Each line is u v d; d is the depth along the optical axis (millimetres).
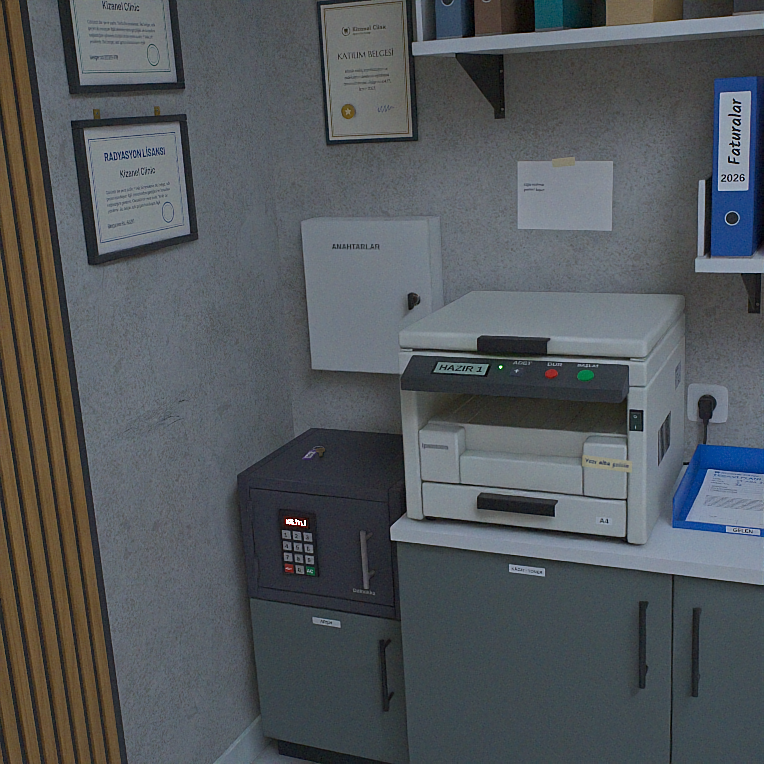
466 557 2092
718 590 1903
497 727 2162
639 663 1954
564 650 2057
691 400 2344
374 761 2561
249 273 2549
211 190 2384
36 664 1926
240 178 2491
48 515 1935
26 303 1868
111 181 2053
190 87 2291
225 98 2417
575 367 1906
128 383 2147
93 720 2081
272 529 2424
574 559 1985
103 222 2037
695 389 2335
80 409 2012
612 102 2262
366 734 2464
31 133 1847
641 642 1940
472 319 2110
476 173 2420
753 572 1855
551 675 2082
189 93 2288
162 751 2320
